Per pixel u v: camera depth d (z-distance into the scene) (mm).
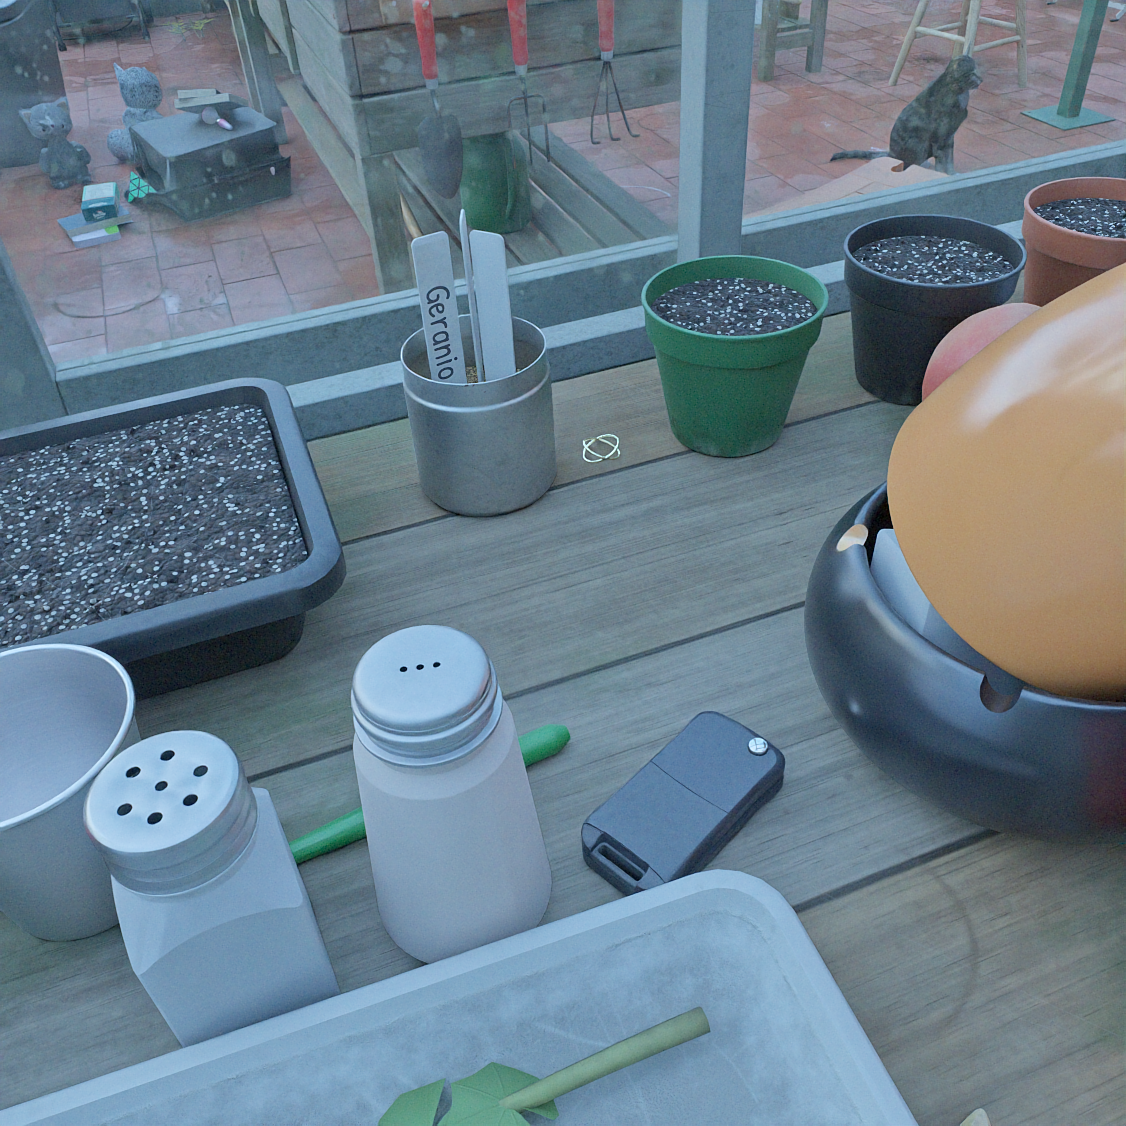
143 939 263
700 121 575
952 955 315
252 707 410
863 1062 268
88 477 449
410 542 486
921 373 534
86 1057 305
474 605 449
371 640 436
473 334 476
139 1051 306
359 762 280
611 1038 300
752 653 418
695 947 311
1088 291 282
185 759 267
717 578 455
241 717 406
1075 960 312
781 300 511
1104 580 273
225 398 492
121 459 458
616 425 554
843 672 338
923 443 318
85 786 292
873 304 517
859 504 375
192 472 448
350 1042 287
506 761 280
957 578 305
